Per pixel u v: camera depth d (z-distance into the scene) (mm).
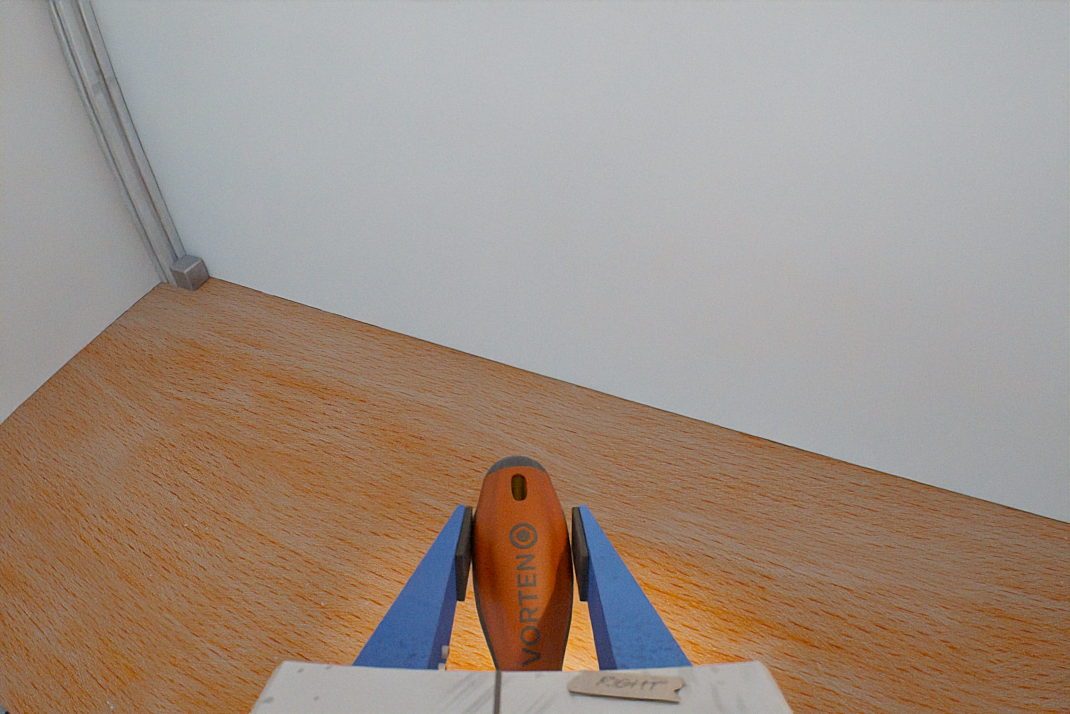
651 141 364
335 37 407
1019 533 393
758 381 444
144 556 427
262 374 563
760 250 379
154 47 486
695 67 324
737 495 443
